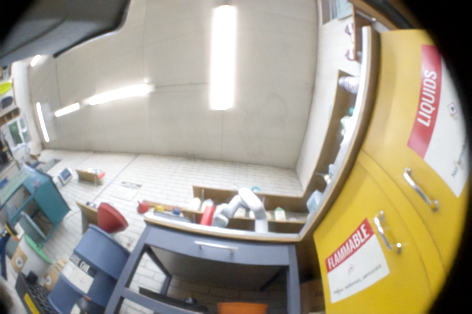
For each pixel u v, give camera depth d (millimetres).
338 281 271
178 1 1041
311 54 1260
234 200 1147
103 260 553
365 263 199
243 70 1595
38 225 936
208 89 1807
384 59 125
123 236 1198
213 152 2339
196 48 1489
